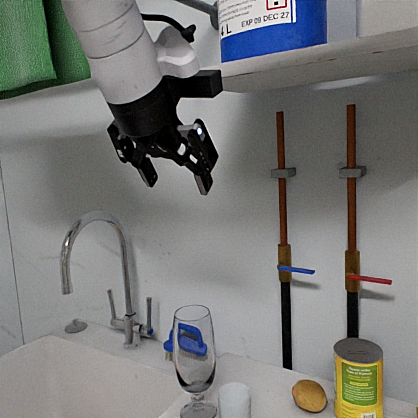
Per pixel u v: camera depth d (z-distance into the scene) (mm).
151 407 989
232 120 890
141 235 1095
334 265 812
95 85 1106
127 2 381
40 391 1172
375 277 771
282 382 746
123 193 1109
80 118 1159
